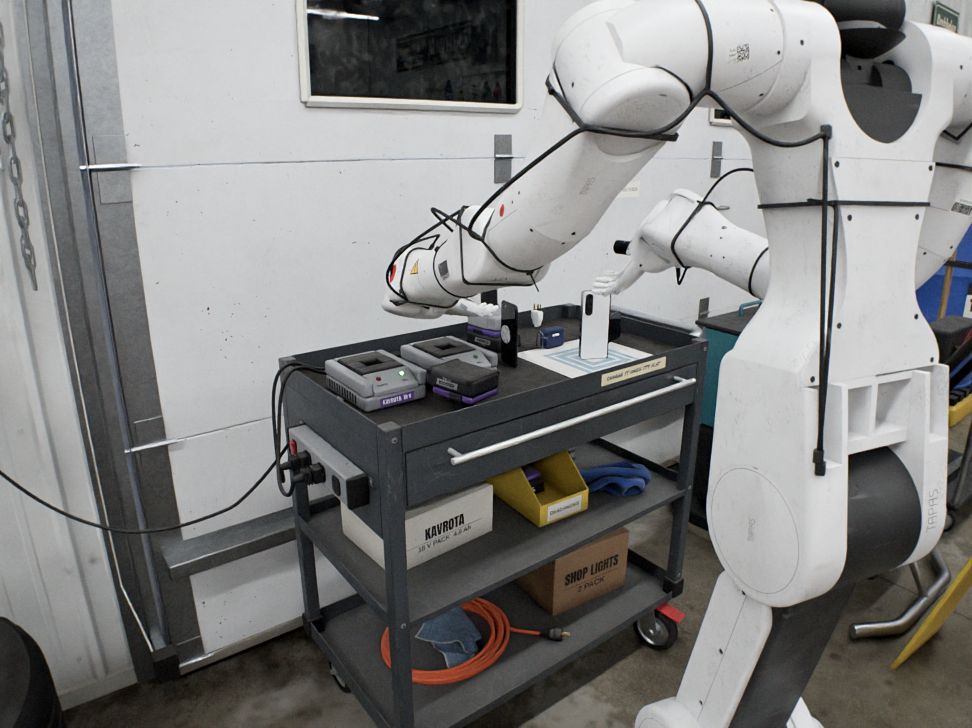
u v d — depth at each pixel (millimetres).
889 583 1955
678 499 1607
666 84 495
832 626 726
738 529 662
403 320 1754
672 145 2243
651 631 1690
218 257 1425
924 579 1965
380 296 1694
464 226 722
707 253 965
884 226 574
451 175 1736
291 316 1561
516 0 1722
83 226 1222
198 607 1587
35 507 1378
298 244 1529
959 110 614
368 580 1264
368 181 1597
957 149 665
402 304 1004
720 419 674
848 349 581
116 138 1242
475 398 1136
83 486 1431
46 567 1418
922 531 623
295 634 1780
